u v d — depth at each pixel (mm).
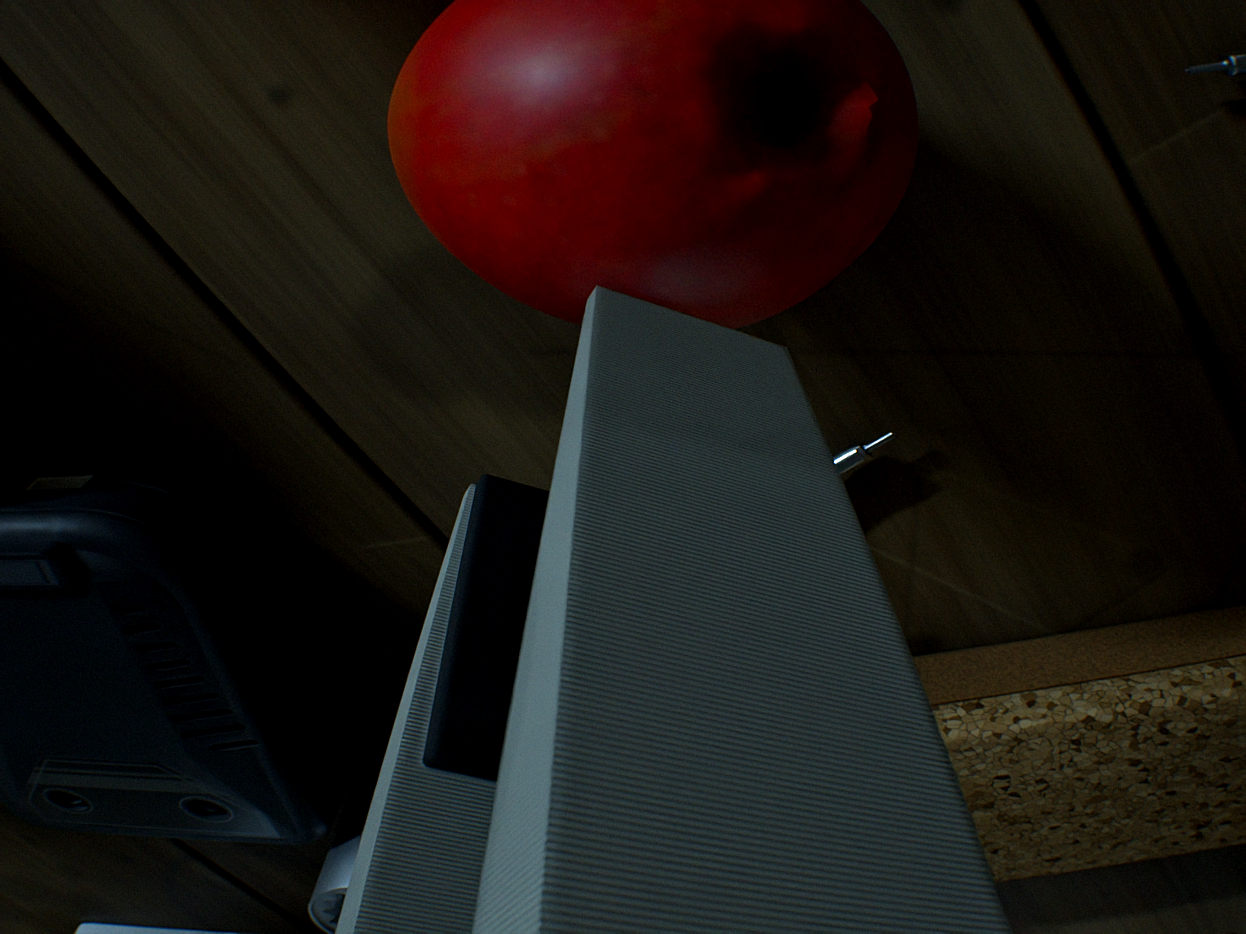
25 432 208
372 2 156
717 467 63
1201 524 205
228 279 186
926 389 191
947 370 189
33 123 170
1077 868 229
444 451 205
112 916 321
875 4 152
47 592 191
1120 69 155
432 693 75
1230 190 165
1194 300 178
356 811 250
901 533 210
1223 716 198
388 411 201
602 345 71
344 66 163
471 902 63
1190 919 290
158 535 191
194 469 211
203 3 157
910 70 158
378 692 246
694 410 68
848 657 52
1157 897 282
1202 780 209
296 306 189
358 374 196
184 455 210
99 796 231
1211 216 168
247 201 177
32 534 188
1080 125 161
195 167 174
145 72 164
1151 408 191
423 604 229
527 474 207
